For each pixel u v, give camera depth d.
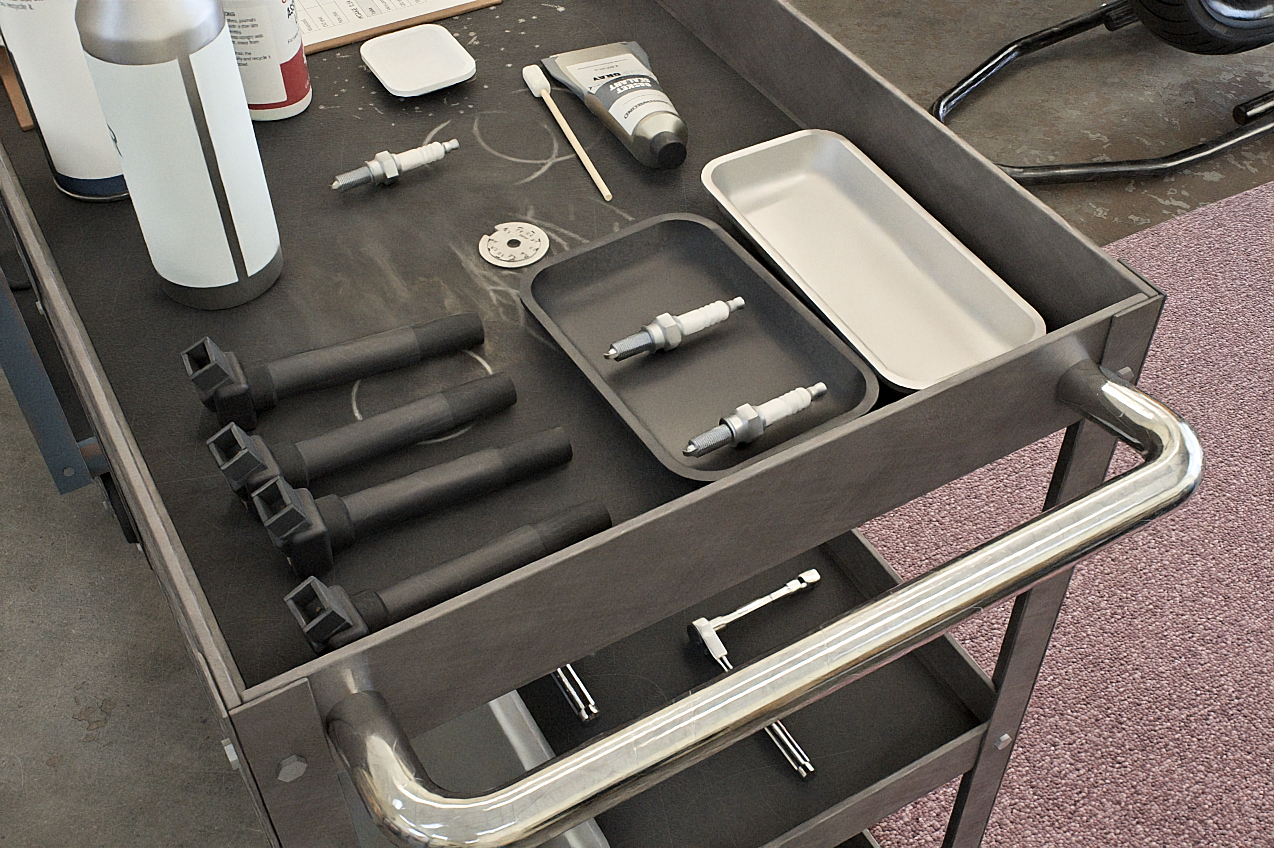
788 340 0.713
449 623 0.533
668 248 0.763
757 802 0.901
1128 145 2.189
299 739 0.527
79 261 0.770
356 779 0.506
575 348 0.687
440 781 0.910
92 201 0.805
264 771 0.528
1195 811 1.395
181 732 1.471
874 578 1.003
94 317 0.738
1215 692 1.491
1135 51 2.378
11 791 1.424
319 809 0.563
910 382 0.664
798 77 0.847
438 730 0.937
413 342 0.696
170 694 1.503
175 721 1.480
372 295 0.749
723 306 0.716
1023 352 0.625
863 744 0.929
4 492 1.705
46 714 1.487
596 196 0.808
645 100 0.818
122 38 0.626
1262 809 1.396
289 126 0.859
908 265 0.760
